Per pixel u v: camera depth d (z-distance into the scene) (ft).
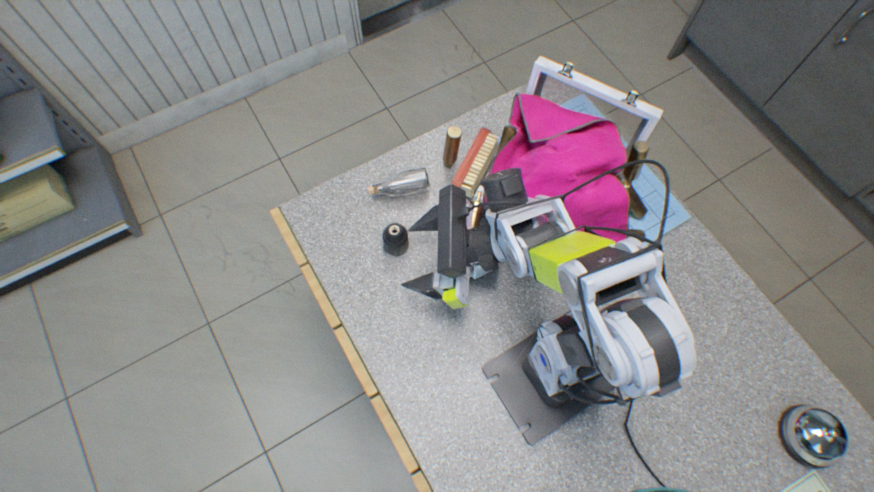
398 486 5.279
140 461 5.319
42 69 5.418
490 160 3.104
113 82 5.951
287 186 6.591
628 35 7.697
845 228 6.526
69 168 6.103
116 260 6.158
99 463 5.304
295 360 5.747
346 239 2.941
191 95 6.659
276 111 7.033
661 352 1.536
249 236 6.313
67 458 5.315
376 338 2.726
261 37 6.521
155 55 5.959
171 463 5.318
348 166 6.724
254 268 6.155
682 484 2.484
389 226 2.763
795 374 2.699
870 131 5.574
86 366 5.677
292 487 5.256
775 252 6.379
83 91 5.848
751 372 2.698
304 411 5.541
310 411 5.542
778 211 6.600
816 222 6.551
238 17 6.131
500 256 2.432
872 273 6.299
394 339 2.726
